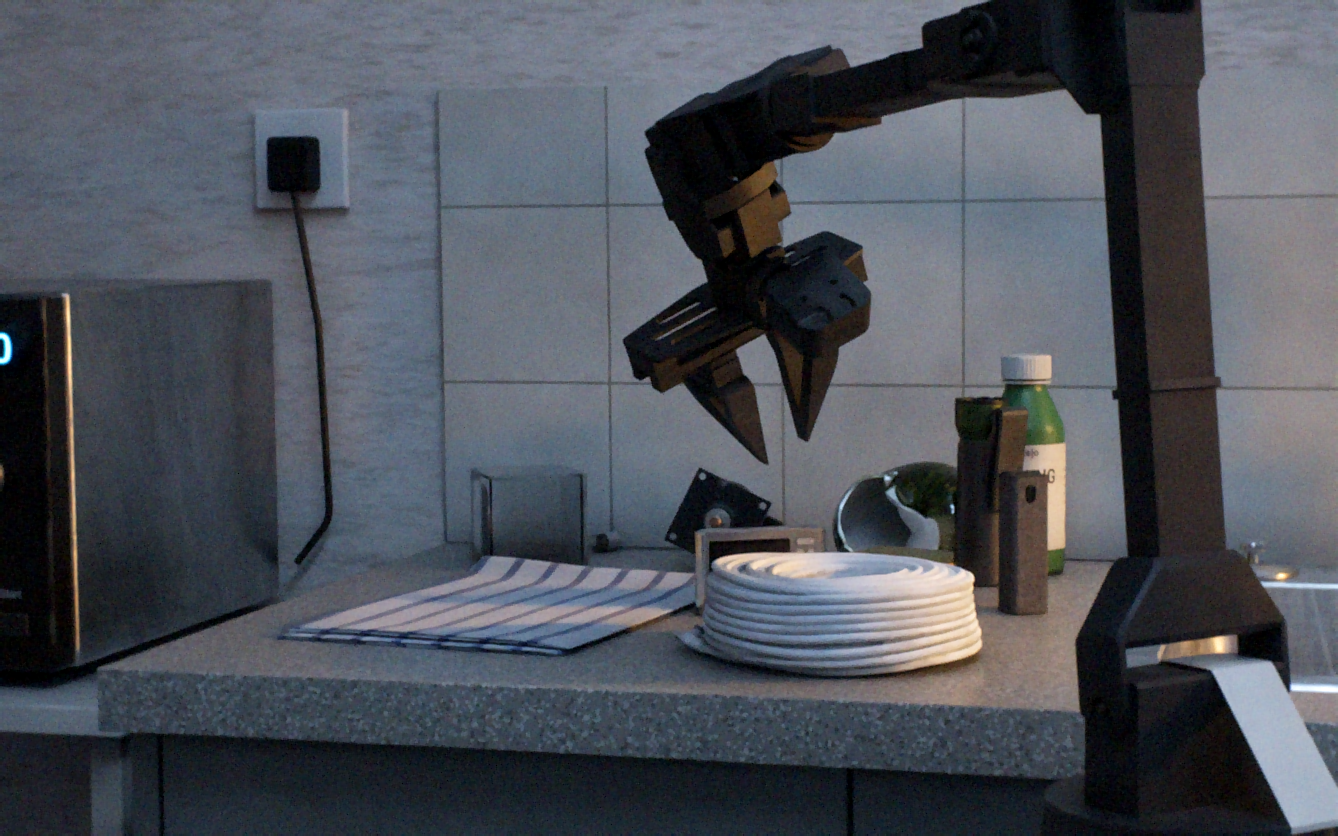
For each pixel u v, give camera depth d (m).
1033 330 1.984
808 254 1.465
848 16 2.013
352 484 2.165
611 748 1.461
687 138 1.361
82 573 1.821
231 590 2.062
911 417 2.016
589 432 2.092
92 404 1.832
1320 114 1.911
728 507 1.911
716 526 1.890
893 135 2.001
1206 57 1.940
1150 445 1.073
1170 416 1.078
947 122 1.988
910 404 2.016
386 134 2.130
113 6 2.189
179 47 2.175
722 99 1.329
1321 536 1.937
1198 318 1.089
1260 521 1.948
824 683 1.472
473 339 2.113
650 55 2.061
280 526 2.187
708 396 1.467
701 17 2.046
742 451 2.057
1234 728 1.086
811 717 1.426
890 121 2.001
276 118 2.142
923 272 2.004
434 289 2.129
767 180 1.391
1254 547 1.875
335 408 2.164
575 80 2.080
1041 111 1.968
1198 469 1.086
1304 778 1.064
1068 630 1.653
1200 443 1.087
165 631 1.949
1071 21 1.081
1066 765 1.388
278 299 2.170
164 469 1.944
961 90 1.163
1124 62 1.071
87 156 2.208
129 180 2.199
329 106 2.142
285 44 2.148
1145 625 1.060
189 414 1.984
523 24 2.088
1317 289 1.922
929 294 2.004
